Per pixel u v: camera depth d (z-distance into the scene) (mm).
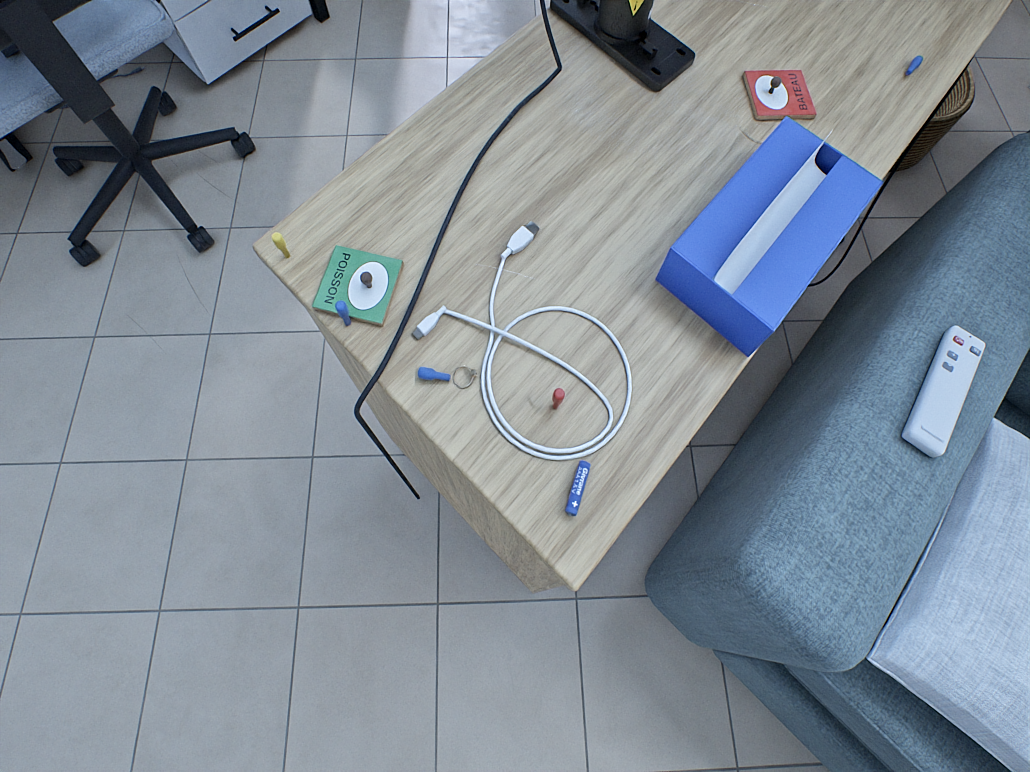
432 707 1024
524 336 485
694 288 474
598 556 418
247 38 1545
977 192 763
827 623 536
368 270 500
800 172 502
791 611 546
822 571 551
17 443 1192
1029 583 600
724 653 883
